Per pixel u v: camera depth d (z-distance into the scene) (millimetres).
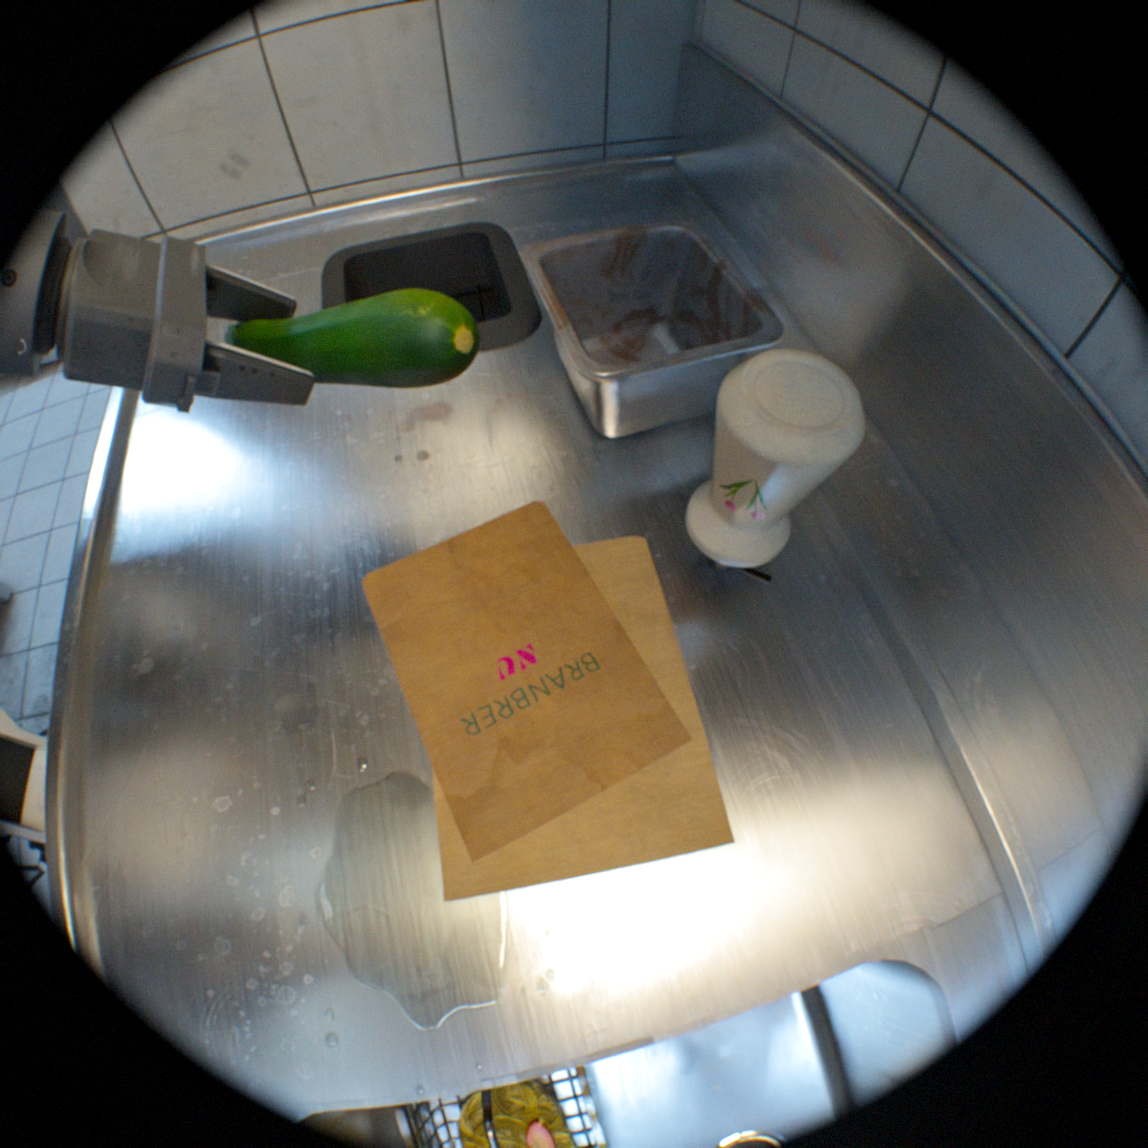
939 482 415
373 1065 258
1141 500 257
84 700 358
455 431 474
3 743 449
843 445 246
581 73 613
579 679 363
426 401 492
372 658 375
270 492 445
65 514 1507
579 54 592
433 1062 260
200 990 272
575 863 311
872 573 379
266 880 306
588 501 436
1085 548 302
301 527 428
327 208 643
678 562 408
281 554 416
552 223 633
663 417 450
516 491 442
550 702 356
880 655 370
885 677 363
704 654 373
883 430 465
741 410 253
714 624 384
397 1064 259
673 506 433
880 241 406
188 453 468
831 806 324
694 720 350
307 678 368
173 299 251
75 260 222
